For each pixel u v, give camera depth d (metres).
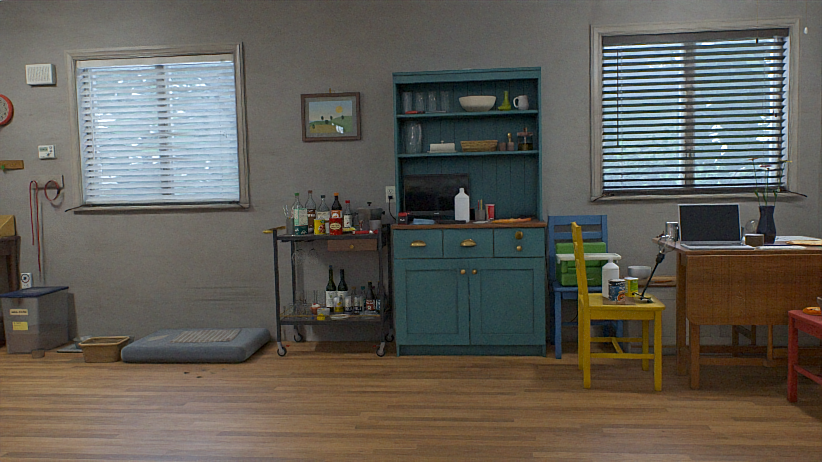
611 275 3.844
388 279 4.841
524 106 4.494
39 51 5.031
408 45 4.740
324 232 4.582
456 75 4.452
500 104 4.692
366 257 4.887
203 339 4.586
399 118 4.624
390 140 4.804
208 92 4.975
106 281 5.114
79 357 4.666
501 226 4.317
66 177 5.085
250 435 3.156
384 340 4.479
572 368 4.114
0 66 5.073
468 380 3.923
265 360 4.470
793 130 4.501
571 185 4.694
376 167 4.829
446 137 4.748
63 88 5.034
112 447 3.052
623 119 4.662
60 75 5.028
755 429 3.080
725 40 4.612
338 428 3.219
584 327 3.695
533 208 4.722
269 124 4.888
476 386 3.808
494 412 3.384
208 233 5.000
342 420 3.323
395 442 3.030
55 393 3.869
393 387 3.827
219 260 5.007
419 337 4.440
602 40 4.606
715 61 4.579
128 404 3.643
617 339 4.035
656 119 4.654
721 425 3.138
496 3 4.654
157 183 5.065
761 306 3.507
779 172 4.628
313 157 4.872
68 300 5.159
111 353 4.497
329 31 4.791
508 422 3.242
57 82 5.035
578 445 2.947
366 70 4.784
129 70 5.022
